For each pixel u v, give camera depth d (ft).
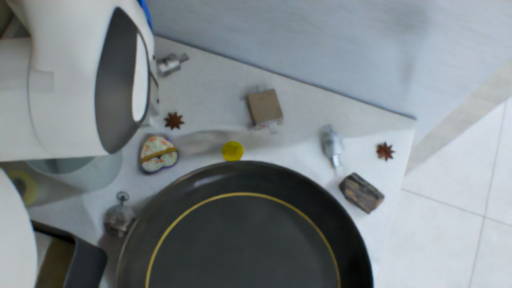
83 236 2.378
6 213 0.584
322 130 2.585
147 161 2.420
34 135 1.175
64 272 2.036
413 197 5.590
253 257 2.376
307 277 2.362
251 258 2.374
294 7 2.058
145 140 2.525
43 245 2.062
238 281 2.342
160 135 2.537
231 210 2.433
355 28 2.055
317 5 1.993
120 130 1.222
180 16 2.433
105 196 2.437
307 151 2.550
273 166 2.226
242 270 2.357
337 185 2.508
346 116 2.613
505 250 5.469
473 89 2.180
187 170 2.493
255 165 2.244
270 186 2.414
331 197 2.197
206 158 2.515
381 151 2.545
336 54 2.298
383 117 2.622
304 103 2.622
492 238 5.501
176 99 2.594
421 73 2.206
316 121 2.597
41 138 1.178
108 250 2.366
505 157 5.777
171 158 2.435
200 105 2.591
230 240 2.393
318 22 2.103
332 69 2.442
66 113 1.145
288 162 2.529
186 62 2.655
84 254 1.887
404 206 5.557
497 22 1.719
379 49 2.141
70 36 1.129
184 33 2.588
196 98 2.601
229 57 2.683
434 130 3.043
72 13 1.125
